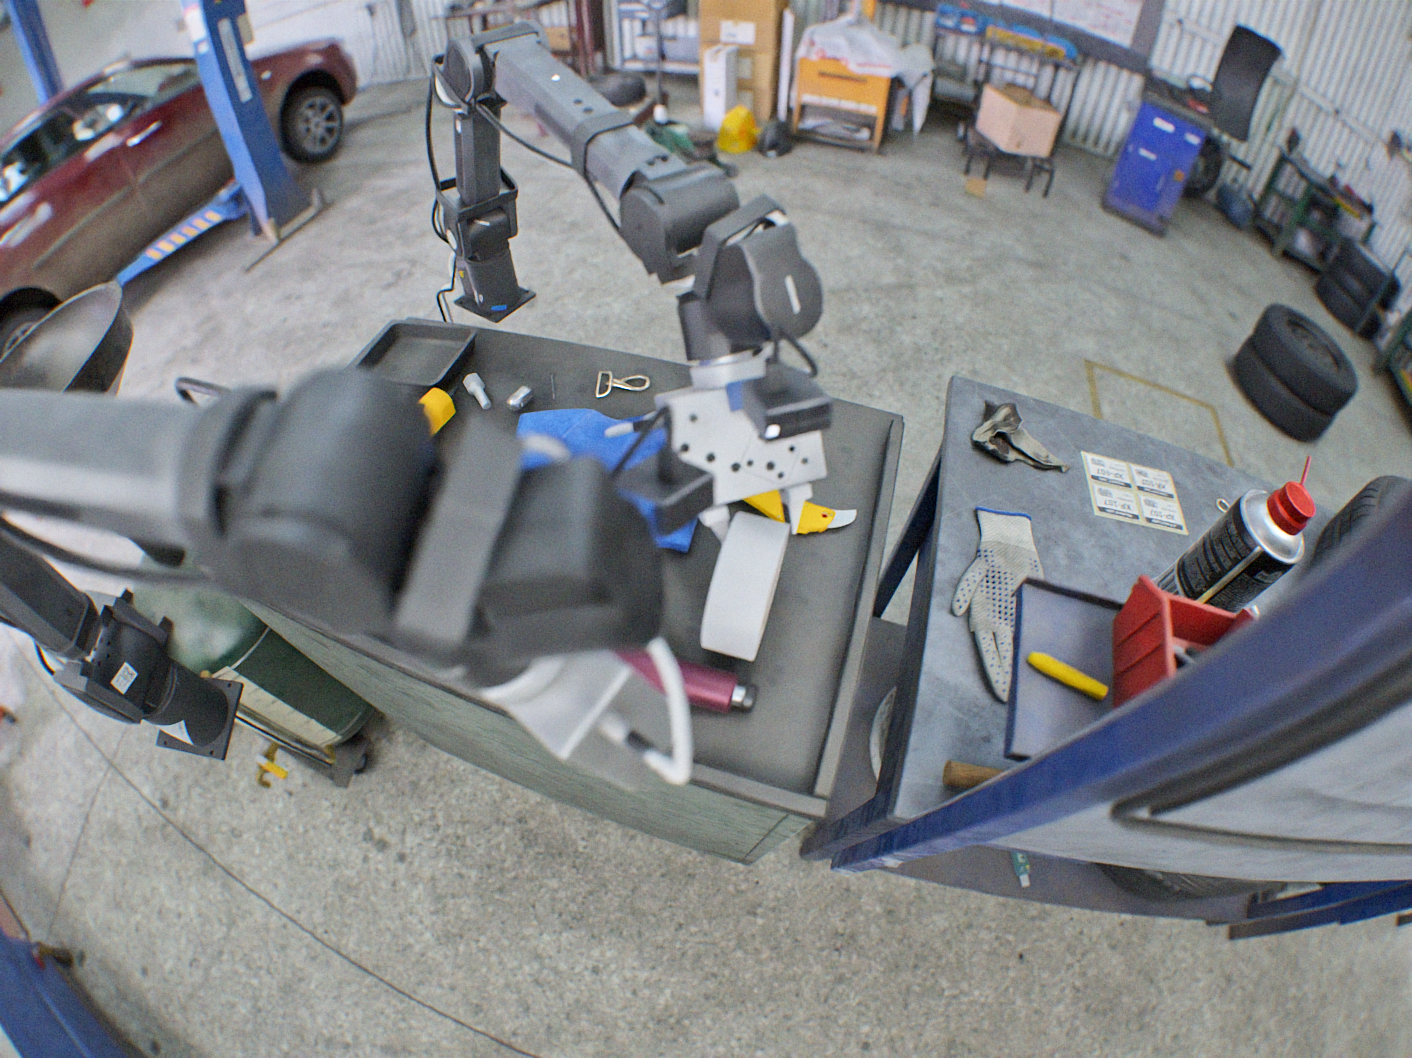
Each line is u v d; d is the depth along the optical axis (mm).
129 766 1180
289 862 1111
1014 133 2886
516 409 664
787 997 1011
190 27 1690
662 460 312
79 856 993
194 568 785
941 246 2589
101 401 152
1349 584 113
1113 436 788
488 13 3445
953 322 2230
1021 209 2927
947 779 513
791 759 461
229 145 2355
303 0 4107
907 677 891
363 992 964
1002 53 3443
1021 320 2268
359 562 155
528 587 188
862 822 706
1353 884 598
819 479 621
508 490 193
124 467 143
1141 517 702
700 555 568
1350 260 2437
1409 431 2114
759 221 358
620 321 2189
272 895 1060
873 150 3230
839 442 651
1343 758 200
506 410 678
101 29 3995
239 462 150
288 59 2735
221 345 2233
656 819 794
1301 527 420
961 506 709
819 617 532
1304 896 720
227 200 2569
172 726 393
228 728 448
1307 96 2361
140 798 1136
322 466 154
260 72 2585
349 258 2583
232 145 2353
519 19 4213
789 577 555
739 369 428
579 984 1021
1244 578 475
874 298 2302
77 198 1788
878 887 1138
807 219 2684
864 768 1138
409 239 2649
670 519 308
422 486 215
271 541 142
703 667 475
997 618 607
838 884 1145
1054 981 984
